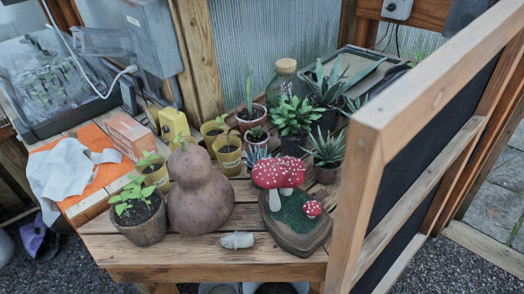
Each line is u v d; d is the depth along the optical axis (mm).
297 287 1312
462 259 1485
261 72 1201
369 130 356
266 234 797
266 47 1159
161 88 1119
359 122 361
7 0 844
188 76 913
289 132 976
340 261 552
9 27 1595
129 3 781
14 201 1928
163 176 881
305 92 1144
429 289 1396
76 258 1665
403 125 401
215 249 777
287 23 1179
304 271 771
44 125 1090
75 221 863
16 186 1982
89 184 929
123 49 928
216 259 756
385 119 357
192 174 666
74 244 1736
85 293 1519
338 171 942
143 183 969
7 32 1598
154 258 773
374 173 408
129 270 798
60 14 1662
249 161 864
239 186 930
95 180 940
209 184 730
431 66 439
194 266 764
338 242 525
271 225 765
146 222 720
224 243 760
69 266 1633
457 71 472
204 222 732
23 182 1500
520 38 854
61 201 885
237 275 796
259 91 1243
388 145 395
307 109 879
